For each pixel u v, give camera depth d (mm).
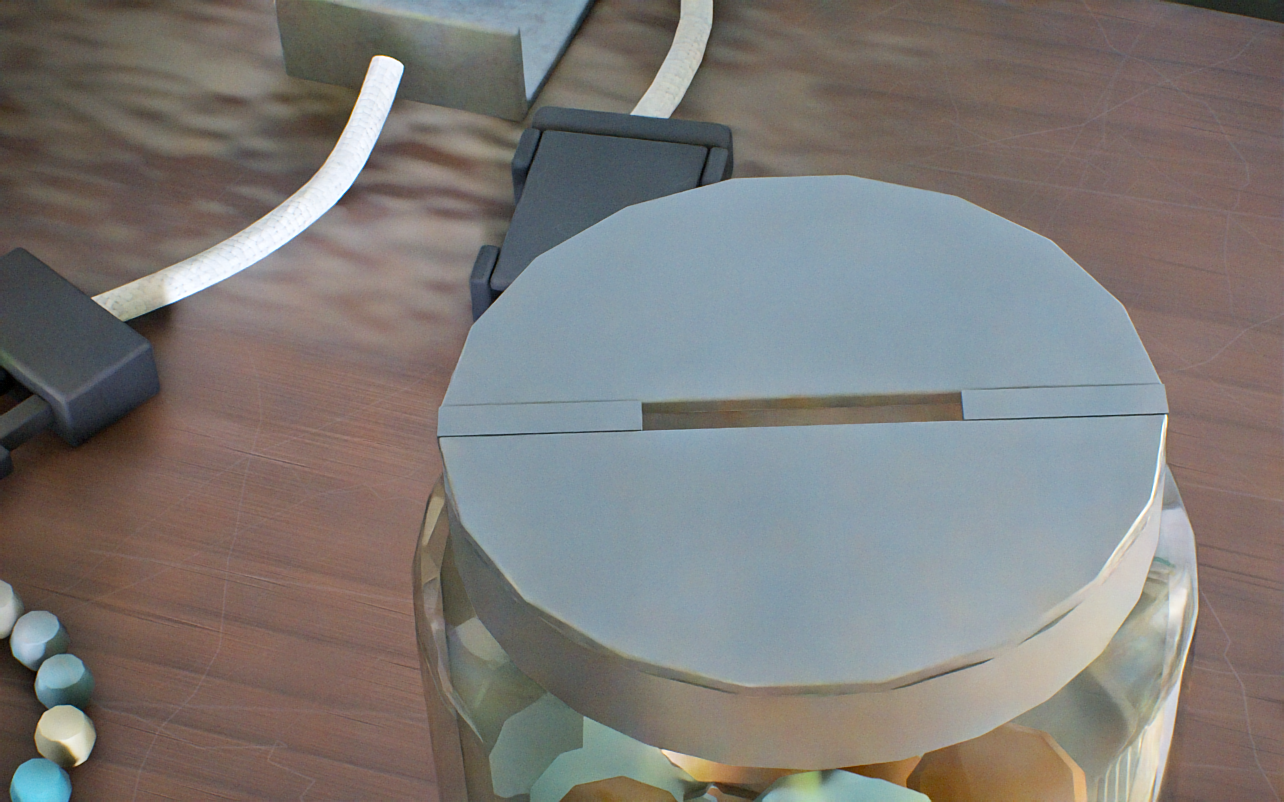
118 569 440
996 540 306
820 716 297
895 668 295
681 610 301
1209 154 490
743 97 504
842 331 326
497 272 464
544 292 332
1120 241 477
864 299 330
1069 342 324
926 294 330
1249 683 418
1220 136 493
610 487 313
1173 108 498
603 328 328
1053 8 516
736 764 304
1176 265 473
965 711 301
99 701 424
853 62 509
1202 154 490
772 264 334
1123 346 323
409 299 475
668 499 311
